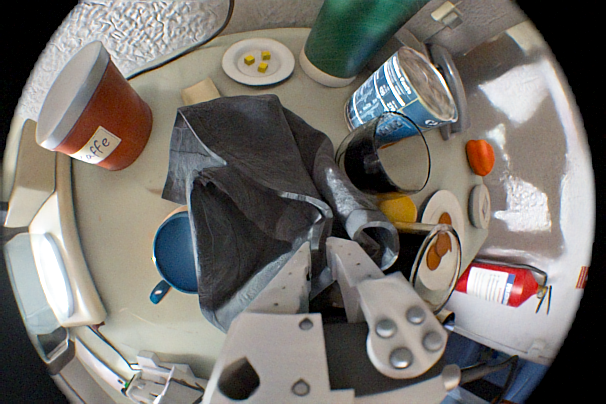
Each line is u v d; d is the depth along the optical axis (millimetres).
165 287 115
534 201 225
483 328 441
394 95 136
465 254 301
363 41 129
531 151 201
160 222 163
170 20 112
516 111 208
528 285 196
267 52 183
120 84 83
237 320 53
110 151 109
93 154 91
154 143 162
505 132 282
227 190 123
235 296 116
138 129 134
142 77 151
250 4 145
